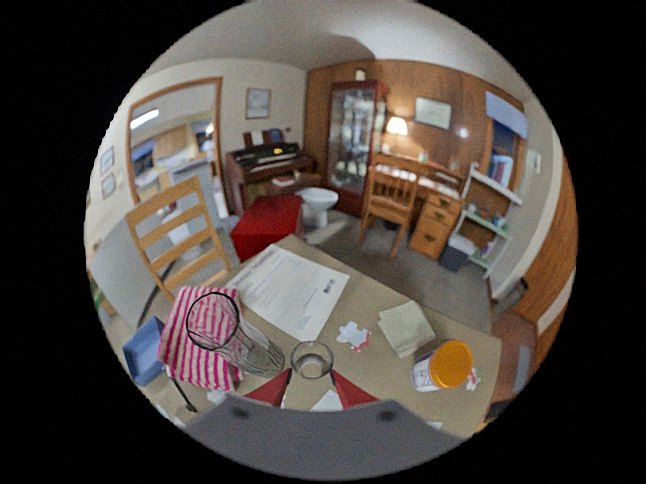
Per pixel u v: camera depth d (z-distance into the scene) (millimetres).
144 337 104
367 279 414
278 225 949
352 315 324
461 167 1296
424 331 267
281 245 508
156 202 321
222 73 815
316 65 1480
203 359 155
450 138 1219
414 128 1439
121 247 379
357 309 337
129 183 514
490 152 963
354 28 473
